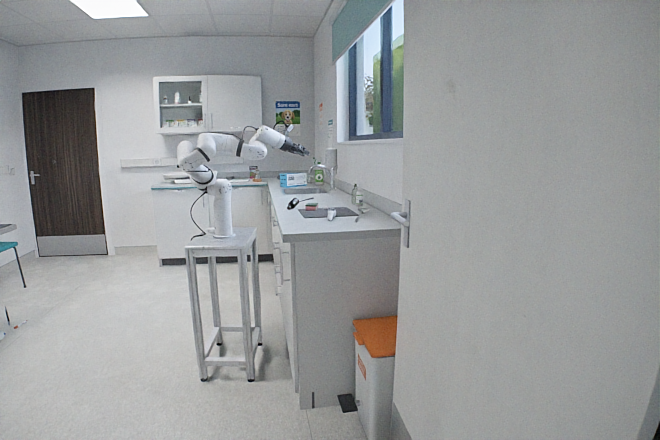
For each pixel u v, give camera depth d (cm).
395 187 190.1
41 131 391.0
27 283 326.7
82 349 217.9
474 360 79.9
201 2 307.9
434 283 101.9
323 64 375.5
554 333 54.8
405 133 120.9
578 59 47.7
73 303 287.4
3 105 349.8
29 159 393.4
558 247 54.3
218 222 195.6
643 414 37.4
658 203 36.9
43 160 396.9
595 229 46.8
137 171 420.0
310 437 153.7
